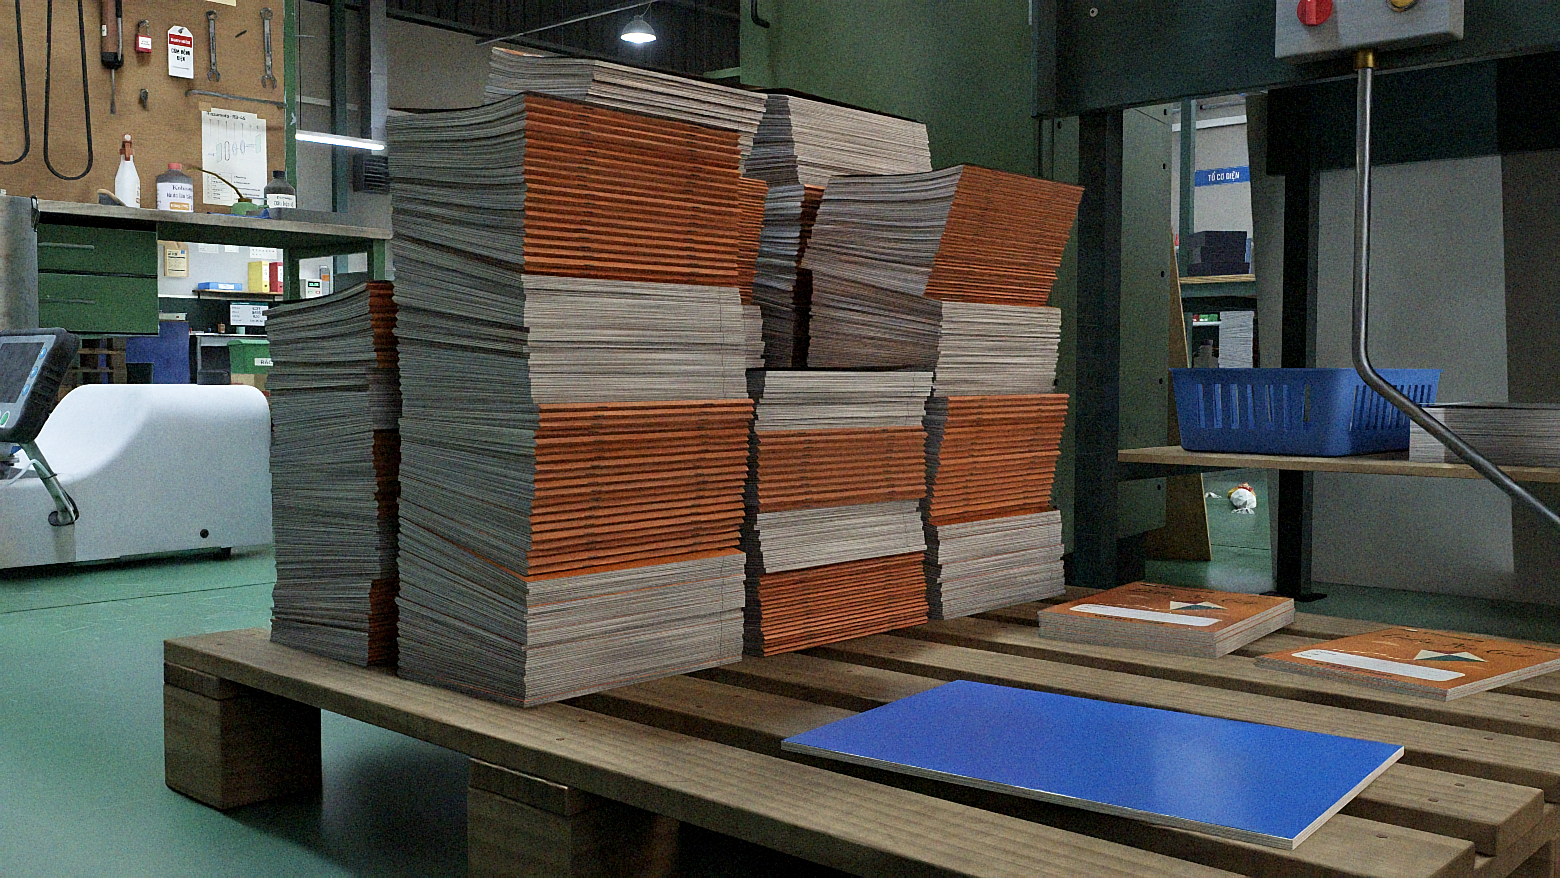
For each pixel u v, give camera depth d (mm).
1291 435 1951
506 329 1084
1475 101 2321
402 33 16348
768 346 1614
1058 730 990
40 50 4056
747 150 1568
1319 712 1072
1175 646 1292
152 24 4285
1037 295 1614
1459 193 2405
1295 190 2477
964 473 1494
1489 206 2378
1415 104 2385
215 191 4447
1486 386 2441
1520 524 2451
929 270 1446
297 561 1304
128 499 2819
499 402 1095
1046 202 1557
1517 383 2407
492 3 17360
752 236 1562
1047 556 1620
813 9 2361
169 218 3807
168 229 4016
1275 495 2739
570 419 1086
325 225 4142
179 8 4344
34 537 2689
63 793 1328
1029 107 2164
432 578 1151
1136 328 2561
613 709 1119
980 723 1009
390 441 1222
